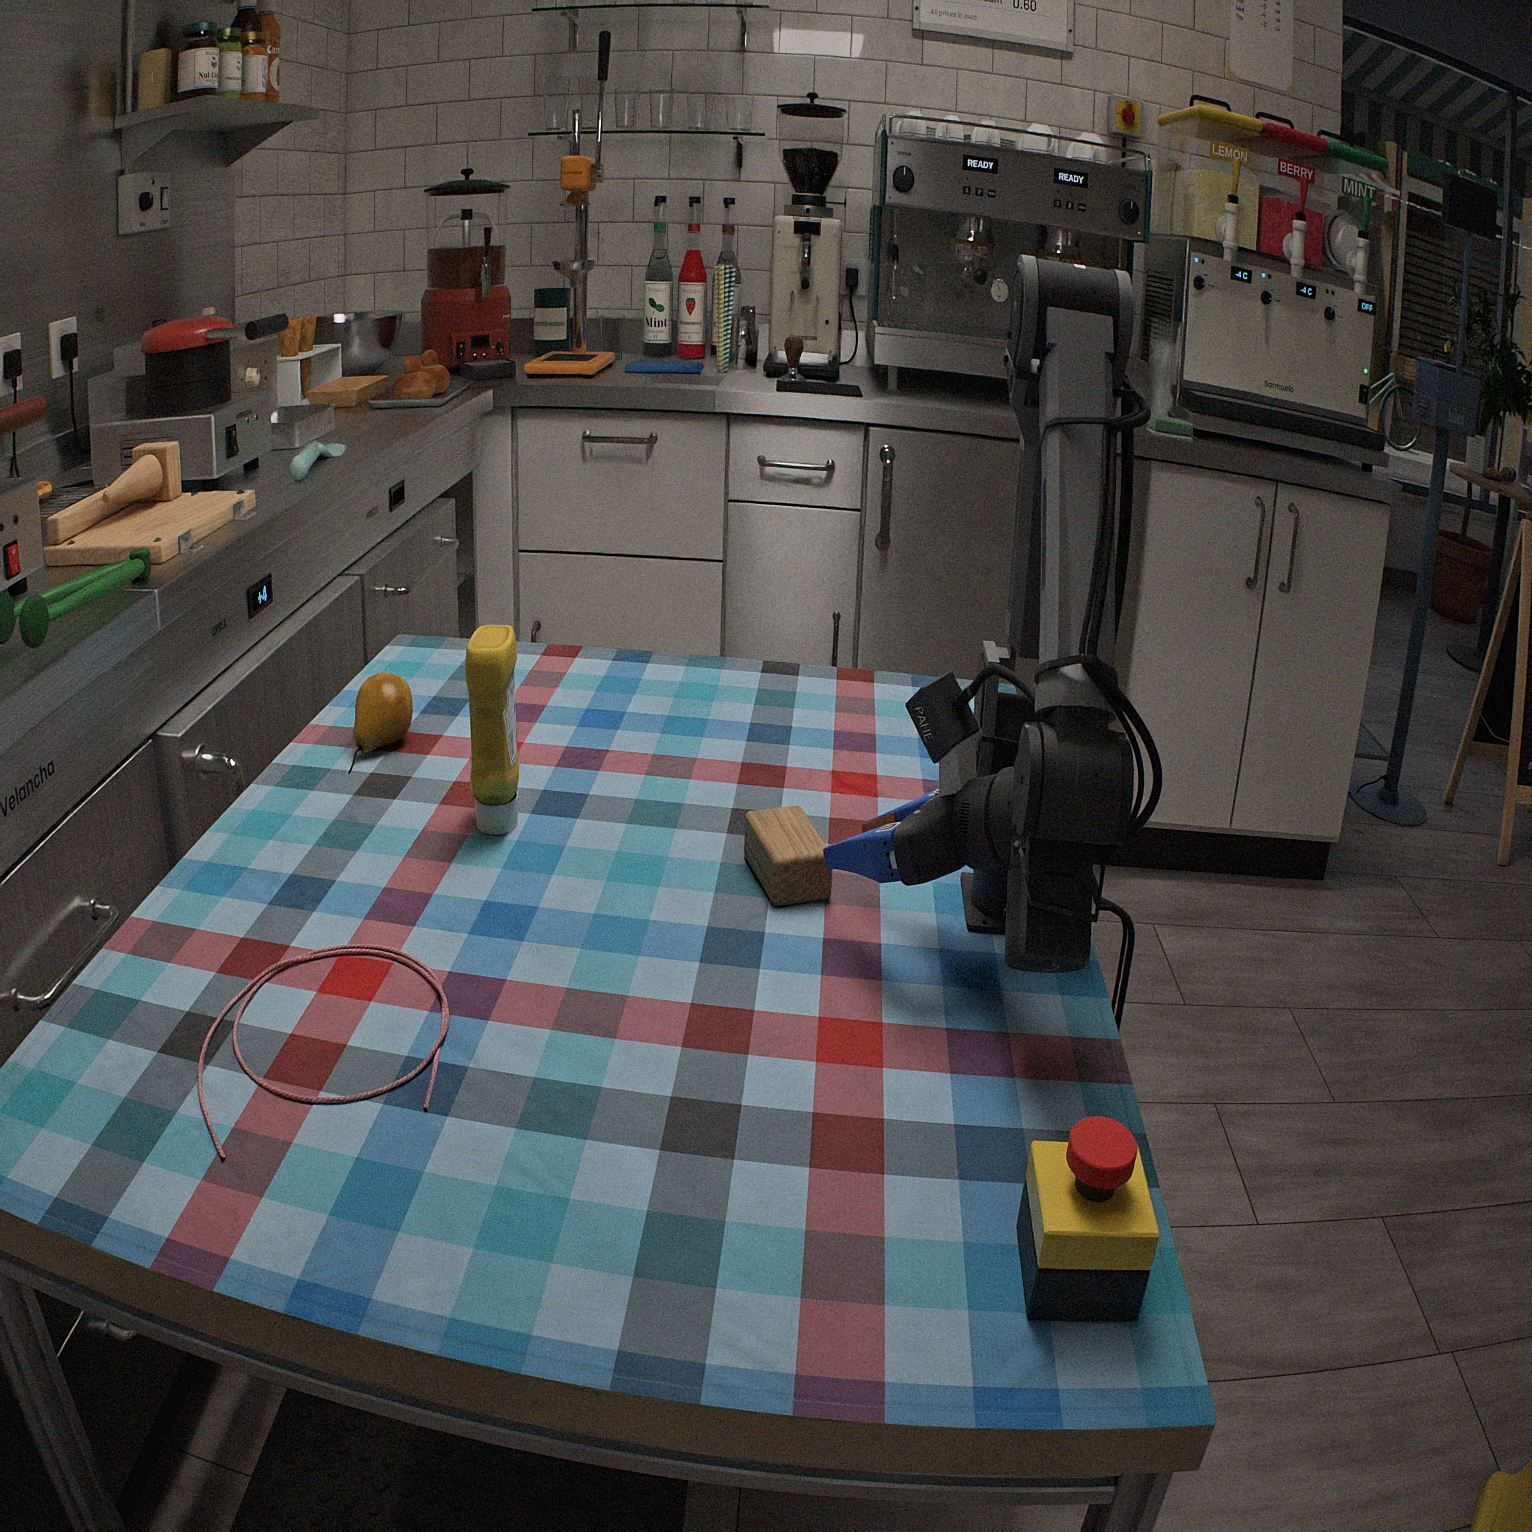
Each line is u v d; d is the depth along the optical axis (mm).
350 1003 794
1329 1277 1621
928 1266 616
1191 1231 1738
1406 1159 1846
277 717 1459
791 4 2710
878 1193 666
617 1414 542
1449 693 4210
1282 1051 2151
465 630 2579
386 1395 581
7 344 1541
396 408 2182
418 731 1209
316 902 906
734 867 994
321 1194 631
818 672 1409
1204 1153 1901
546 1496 1315
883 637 2587
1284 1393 1435
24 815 931
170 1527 1171
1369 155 2259
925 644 2584
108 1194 599
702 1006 821
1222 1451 1364
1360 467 2486
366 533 1818
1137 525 2452
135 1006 761
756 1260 618
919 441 2440
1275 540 2451
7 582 1078
